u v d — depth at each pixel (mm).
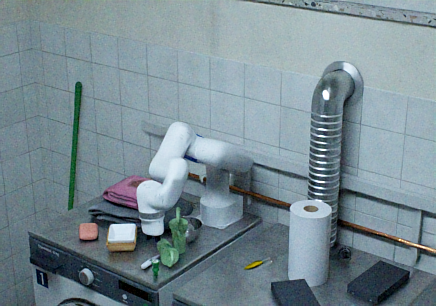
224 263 2510
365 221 2618
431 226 2472
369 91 2462
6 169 3448
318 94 2419
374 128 2491
